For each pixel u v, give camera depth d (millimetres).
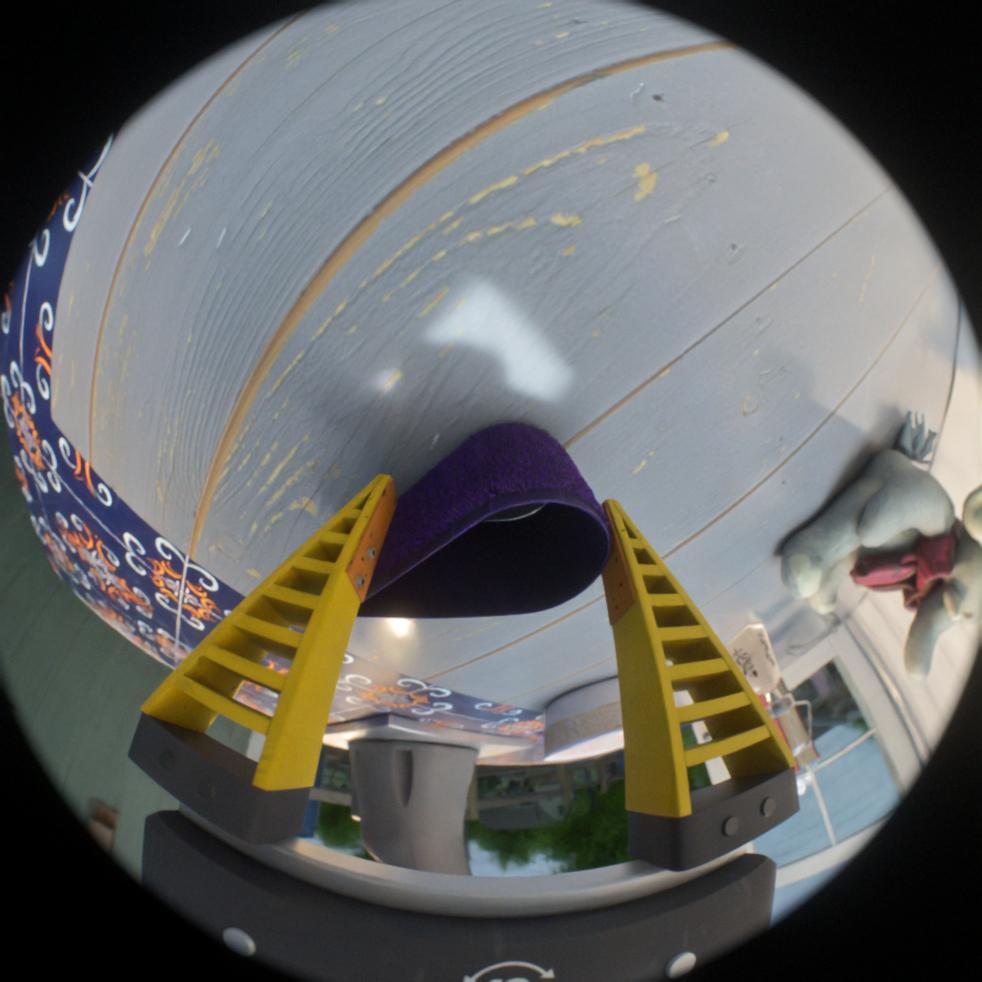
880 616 397
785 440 119
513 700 288
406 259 75
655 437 116
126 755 471
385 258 74
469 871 234
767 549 176
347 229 66
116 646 785
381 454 114
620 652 69
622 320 89
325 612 57
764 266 69
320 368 92
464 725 353
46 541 127
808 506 153
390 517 98
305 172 51
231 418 97
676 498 136
